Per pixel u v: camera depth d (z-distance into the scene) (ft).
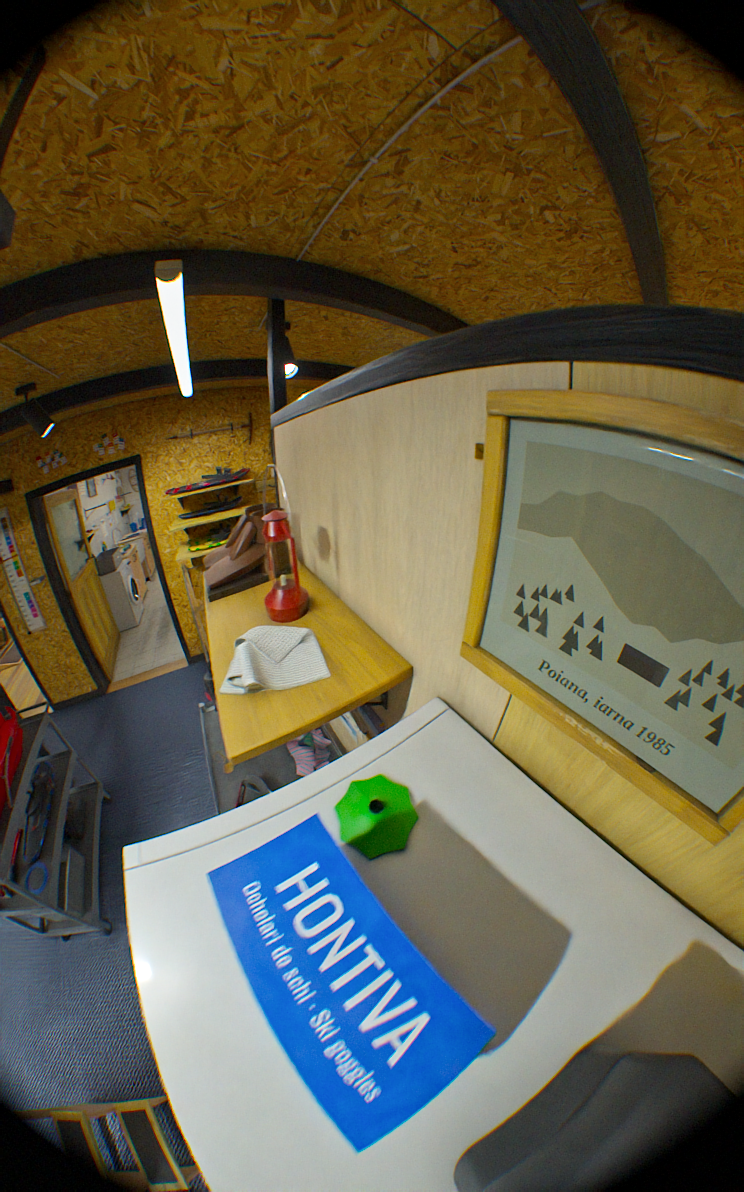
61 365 2.045
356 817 0.855
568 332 0.505
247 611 2.181
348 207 1.251
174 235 1.090
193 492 6.211
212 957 0.390
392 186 1.020
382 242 1.724
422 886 0.651
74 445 4.612
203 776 5.461
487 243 1.519
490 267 1.879
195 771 5.534
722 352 0.186
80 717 5.962
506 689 0.981
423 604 1.434
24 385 1.803
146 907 0.450
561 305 2.146
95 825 3.073
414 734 1.219
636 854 0.517
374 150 0.697
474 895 0.598
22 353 1.213
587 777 0.742
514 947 0.422
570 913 0.453
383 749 1.152
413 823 0.840
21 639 4.658
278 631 1.775
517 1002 0.274
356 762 1.097
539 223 1.064
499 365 0.746
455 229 1.426
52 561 5.160
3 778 1.400
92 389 3.137
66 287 0.807
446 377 0.935
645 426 0.397
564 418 0.580
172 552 7.542
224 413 7.053
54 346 1.561
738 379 0.179
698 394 0.280
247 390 7.167
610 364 0.448
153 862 0.601
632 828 0.553
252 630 1.707
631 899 0.393
